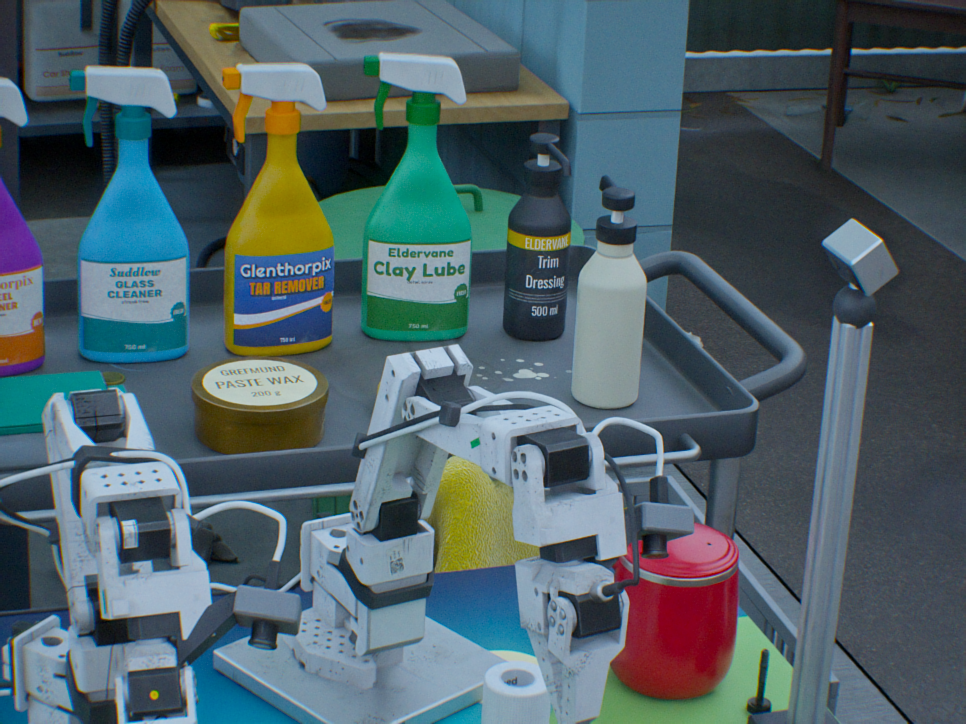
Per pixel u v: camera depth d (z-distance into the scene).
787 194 5.486
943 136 6.056
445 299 2.176
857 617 3.502
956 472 4.026
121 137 2.036
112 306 2.076
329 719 1.508
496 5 4.146
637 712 1.567
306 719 1.522
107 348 2.091
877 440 4.140
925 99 6.402
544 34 3.911
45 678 1.419
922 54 6.496
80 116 4.992
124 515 1.247
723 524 2.024
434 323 2.182
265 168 2.089
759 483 3.942
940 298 4.865
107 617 1.240
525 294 2.187
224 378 1.963
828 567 1.480
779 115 6.141
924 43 6.504
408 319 2.176
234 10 4.277
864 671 3.384
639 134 3.830
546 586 1.311
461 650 1.604
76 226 5.002
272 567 1.261
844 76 6.008
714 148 5.811
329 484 1.869
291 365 1.998
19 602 2.835
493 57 3.793
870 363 4.491
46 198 5.173
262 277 2.099
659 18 3.763
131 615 1.236
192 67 4.124
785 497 3.895
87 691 1.357
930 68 6.522
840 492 1.461
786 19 6.335
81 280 2.075
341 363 2.131
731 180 5.564
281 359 2.010
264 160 3.664
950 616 3.517
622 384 2.052
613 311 2.023
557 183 2.165
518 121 3.773
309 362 2.129
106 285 2.068
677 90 3.823
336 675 1.554
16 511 1.788
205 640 1.247
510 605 1.703
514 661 1.625
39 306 2.055
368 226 2.158
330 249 2.124
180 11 4.253
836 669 3.347
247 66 2.047
